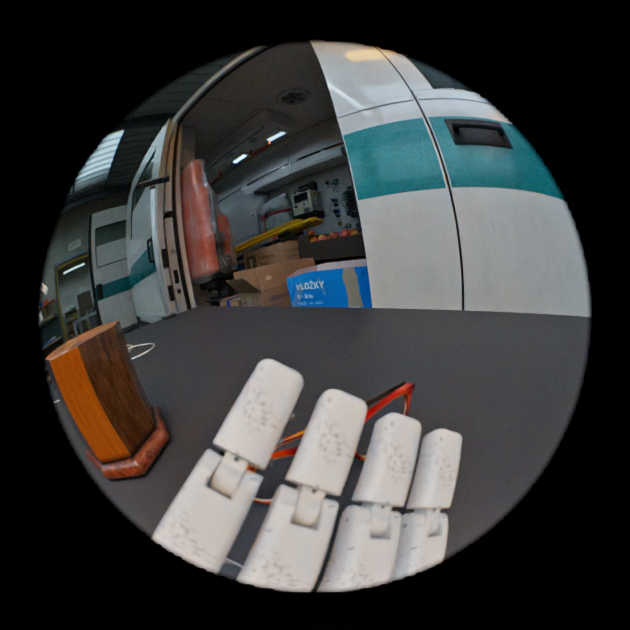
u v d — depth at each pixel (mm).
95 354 111
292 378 63
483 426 129
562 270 265
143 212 1407
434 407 172
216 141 1855
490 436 116
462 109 270
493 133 253
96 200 3310
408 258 515
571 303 259
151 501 90
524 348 204
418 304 534
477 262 418
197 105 965
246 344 409
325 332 407
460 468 103
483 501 68
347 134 479
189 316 805
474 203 376
